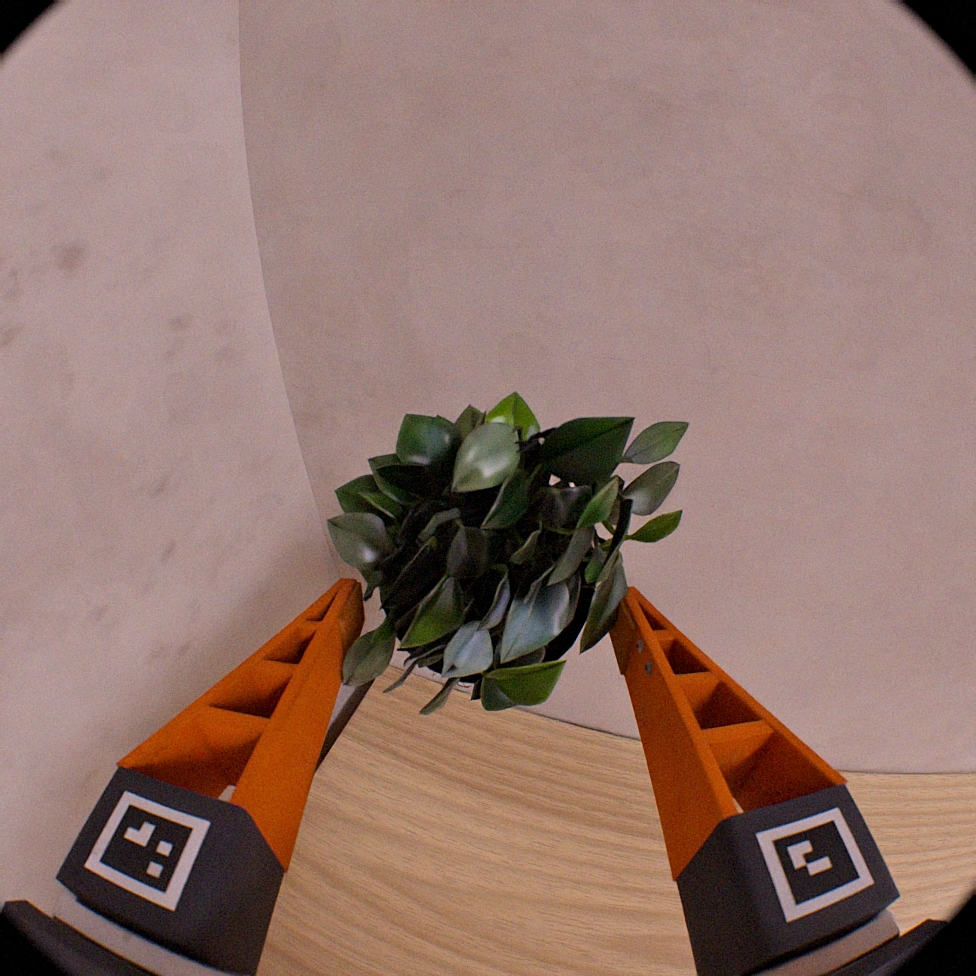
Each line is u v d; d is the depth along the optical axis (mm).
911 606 157
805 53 75
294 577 266
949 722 177
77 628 135
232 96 140
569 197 135
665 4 83
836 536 159
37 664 116
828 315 120
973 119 54
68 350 118
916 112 66
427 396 201
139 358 148
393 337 190
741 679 224
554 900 204
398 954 177
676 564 200
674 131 109
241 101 145
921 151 73
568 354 167
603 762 278
